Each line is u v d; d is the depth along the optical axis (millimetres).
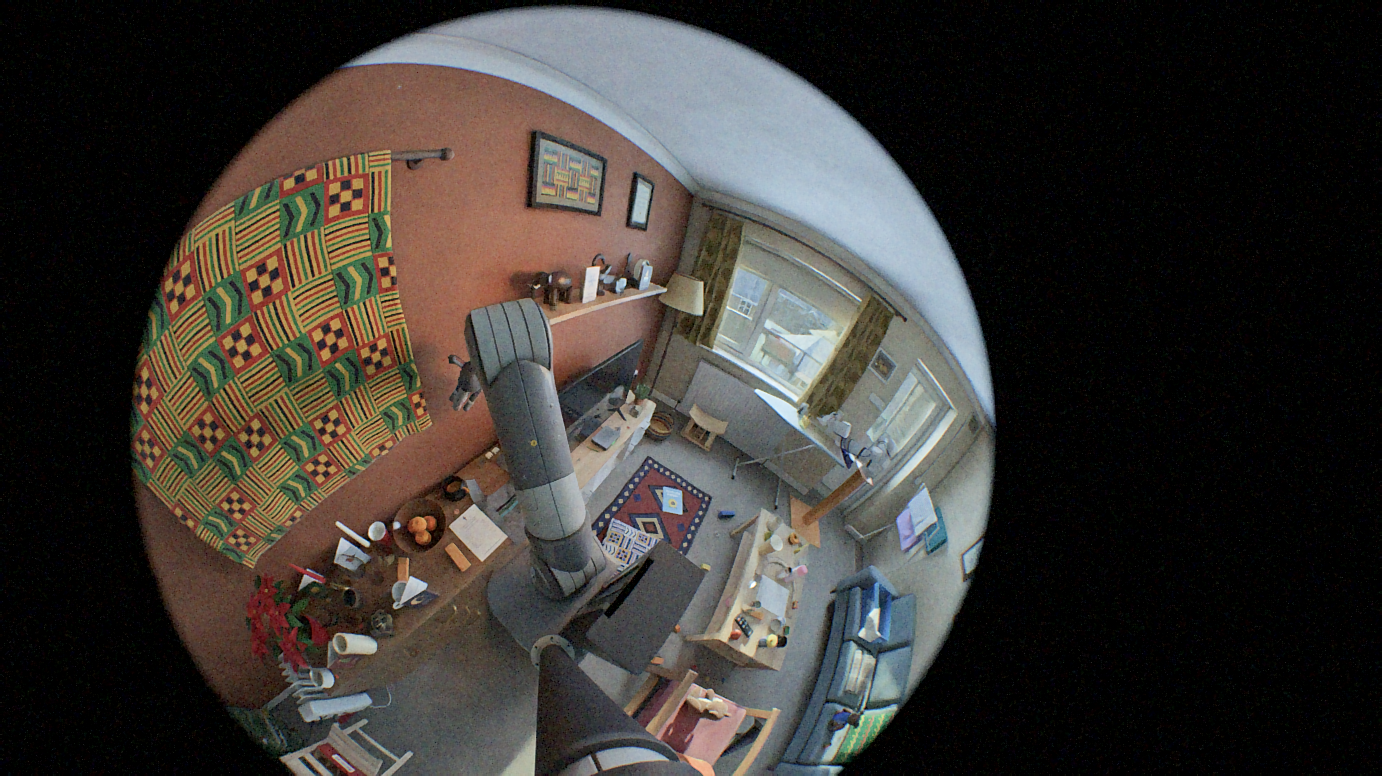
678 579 312
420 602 654
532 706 908
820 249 885
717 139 408
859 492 1573
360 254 319
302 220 168
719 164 649
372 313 427
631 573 360
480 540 895
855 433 1340
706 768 295
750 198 945
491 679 1006
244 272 123
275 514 365
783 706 629
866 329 865
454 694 891
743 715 528
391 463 783
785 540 1262
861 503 1535
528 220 655
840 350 1175
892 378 834
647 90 228
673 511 1893
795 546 1221
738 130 275
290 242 177
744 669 915
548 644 387
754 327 1835
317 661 387
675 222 1387
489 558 852
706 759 377
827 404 1443
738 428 2291
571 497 340
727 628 919
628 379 1681
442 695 868
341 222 239
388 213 304
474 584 843
